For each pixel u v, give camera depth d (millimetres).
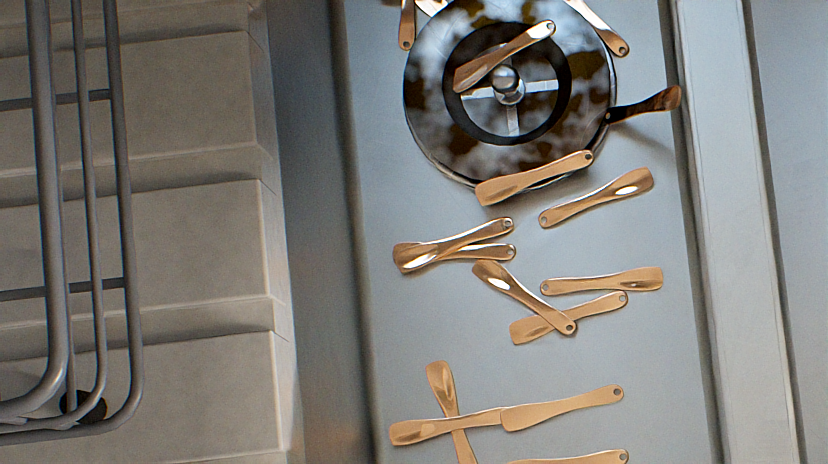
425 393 936
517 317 941
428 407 935
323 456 832
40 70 654
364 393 928
